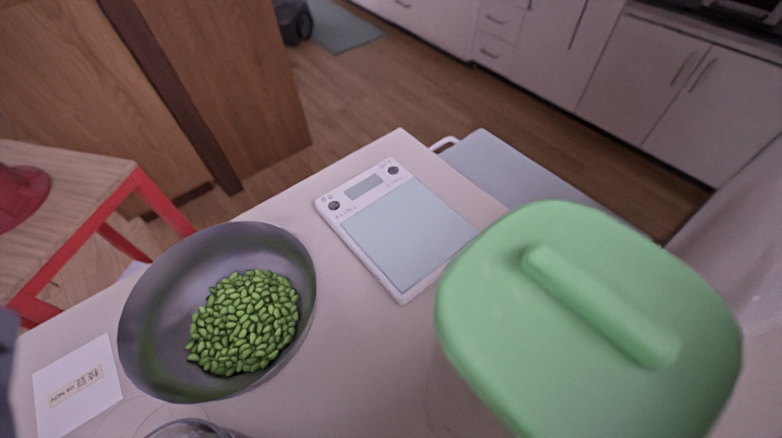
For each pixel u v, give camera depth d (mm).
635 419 96
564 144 1775
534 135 1825
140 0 1056
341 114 2000
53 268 634
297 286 384
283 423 325
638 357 100
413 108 2005
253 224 376
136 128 1280
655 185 1590
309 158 1791
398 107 2017
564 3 1528
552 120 1892
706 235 701
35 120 1086
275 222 466
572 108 1765
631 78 1477
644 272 122
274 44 1392
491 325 113
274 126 1633
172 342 348
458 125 1899
